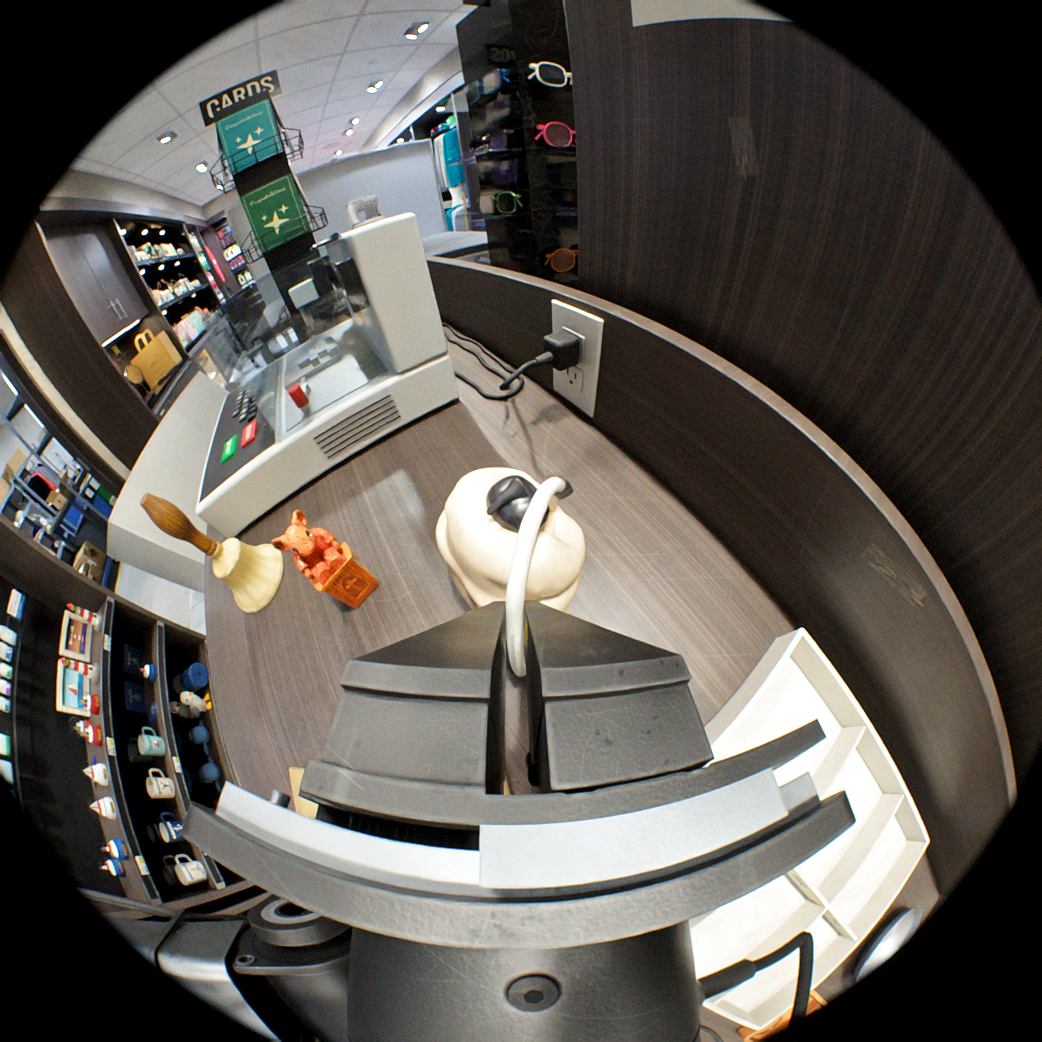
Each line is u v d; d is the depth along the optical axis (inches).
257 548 10.23
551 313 11.01
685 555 9.62
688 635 8.25
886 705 4.22
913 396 2.88
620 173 5.58
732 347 7.14
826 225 2.51
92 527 48.36
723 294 6.26
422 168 53.88
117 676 19.13
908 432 3.36
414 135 66.07
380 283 8.51
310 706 7.84
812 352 4.98
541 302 11.04
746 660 7.51
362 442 13.10
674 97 2.26
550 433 13.08
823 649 6.75
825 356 4.70
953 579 2.71
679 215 5.46
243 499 10.78
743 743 6.06
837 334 4.06
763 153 2.25
